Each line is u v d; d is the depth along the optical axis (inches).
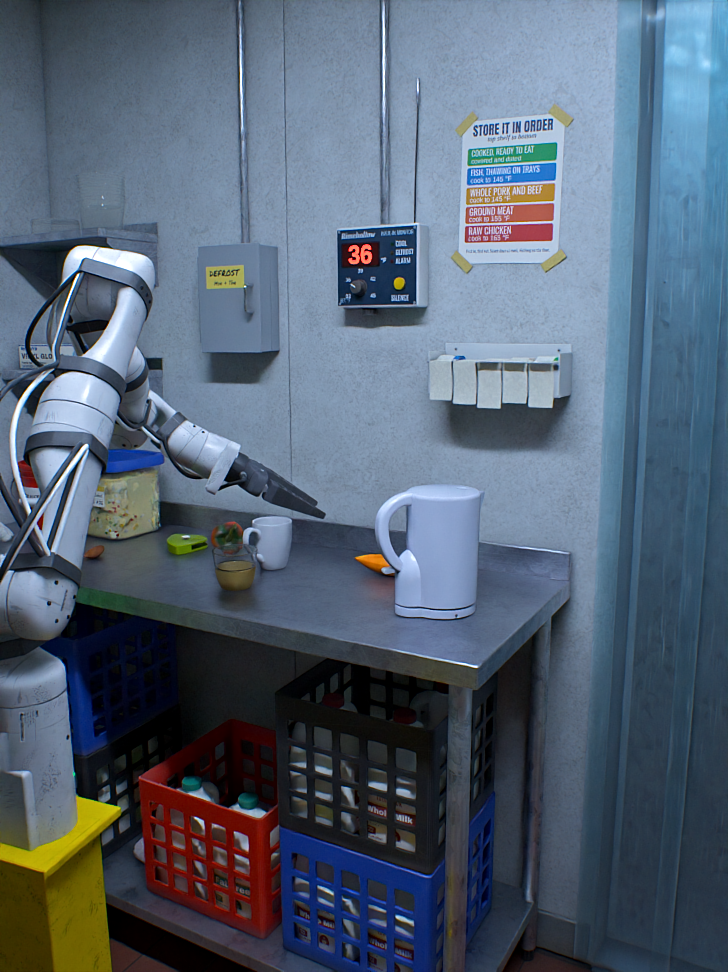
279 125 74.28
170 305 83.65
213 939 66.85
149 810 70.84
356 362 74.28
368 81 69.45
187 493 86.46
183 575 69.01
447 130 66.81
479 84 64.93
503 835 74.55
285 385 78.37
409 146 68.61
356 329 73.75
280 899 69.00
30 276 88.32
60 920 37.54
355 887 63.98
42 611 35.02
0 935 38.19
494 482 69.67
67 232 78.30
